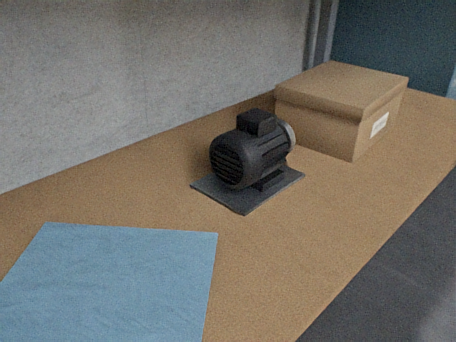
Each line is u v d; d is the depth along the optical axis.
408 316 0.778
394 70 1.376
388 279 0.858
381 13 1.336
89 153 0.923
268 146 0.717
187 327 0.495
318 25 1.349
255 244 0.629
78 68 0.829
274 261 0.599
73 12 0.780
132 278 0.558
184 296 0.535
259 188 0.738
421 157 0.889
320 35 1.358
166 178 0.779
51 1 0.743
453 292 0.834
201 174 0.796
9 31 0.709
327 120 0.848
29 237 0.623
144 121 1.008
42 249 0.600
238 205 0.703
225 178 0.736
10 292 0.530
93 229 0.643
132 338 0.479
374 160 0.869
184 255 0.600
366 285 0.841
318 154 0.883
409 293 0.827
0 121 0.754
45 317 0.499
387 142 0.945
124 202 0.708
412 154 0.899
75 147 0.891
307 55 1.452
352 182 0.792
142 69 0.947
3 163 0.786
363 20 1.382
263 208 0.709
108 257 0.591
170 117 1.068
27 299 0.521
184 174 0.793
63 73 0.809
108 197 0.719
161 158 0.843
